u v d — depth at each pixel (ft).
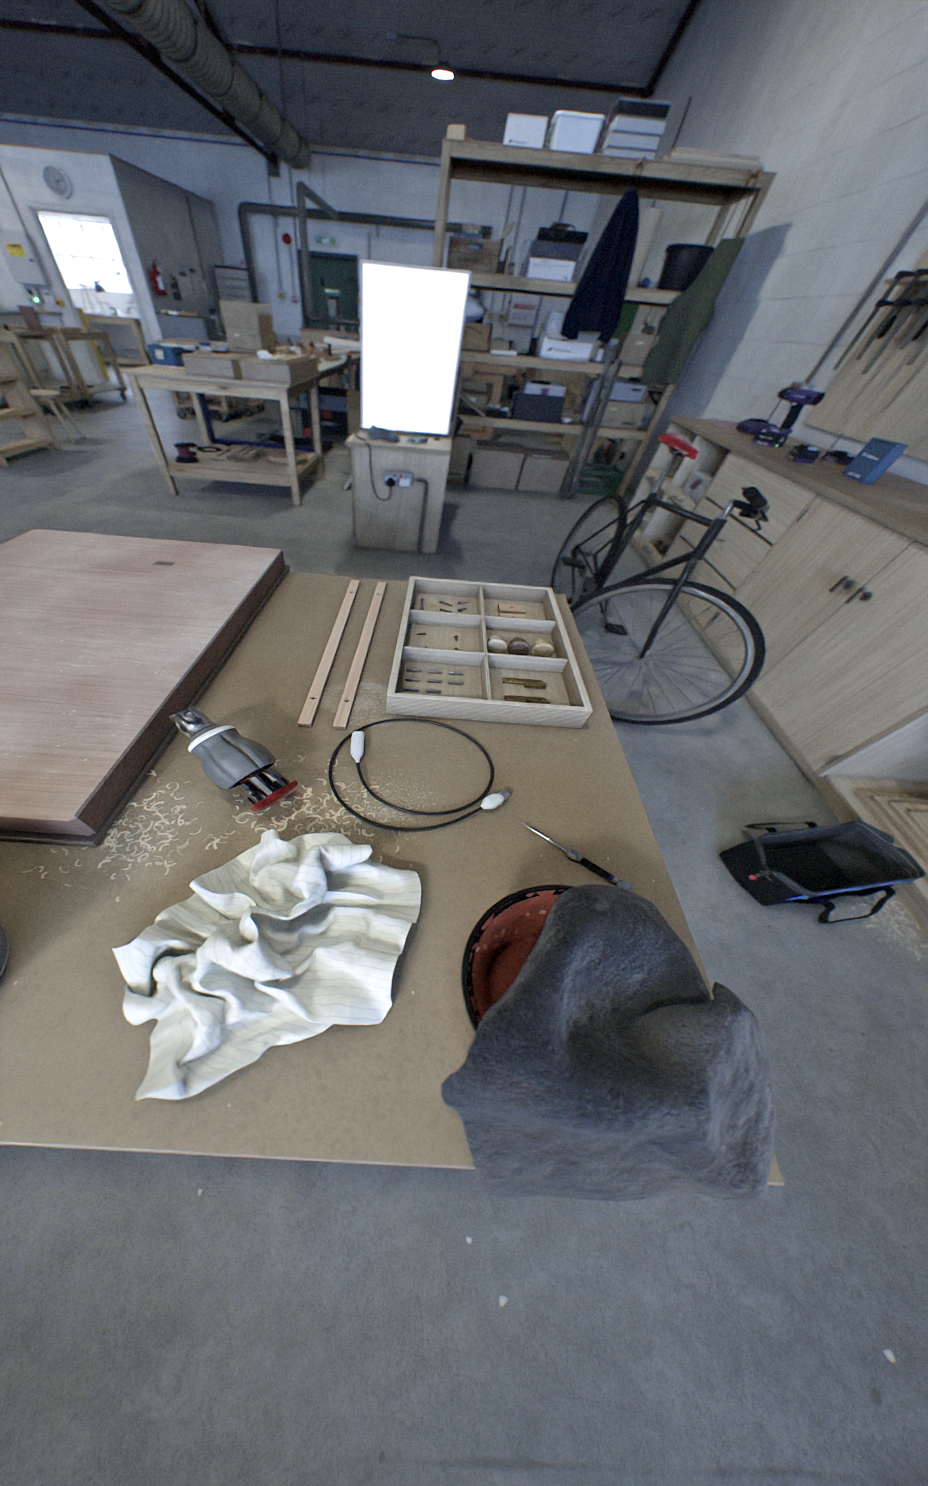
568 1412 2.076
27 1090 0.862
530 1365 2.163
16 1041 0.916
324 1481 1.913
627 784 1.558
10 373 11.752
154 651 1.704
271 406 21.341
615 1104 0.716
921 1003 3.510
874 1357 2.251
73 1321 2.164
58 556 2.235
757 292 9.639
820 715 5.002
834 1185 2.706
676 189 9.663
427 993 1.034
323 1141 0.838
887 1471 2.022
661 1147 0.766
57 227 24.873
